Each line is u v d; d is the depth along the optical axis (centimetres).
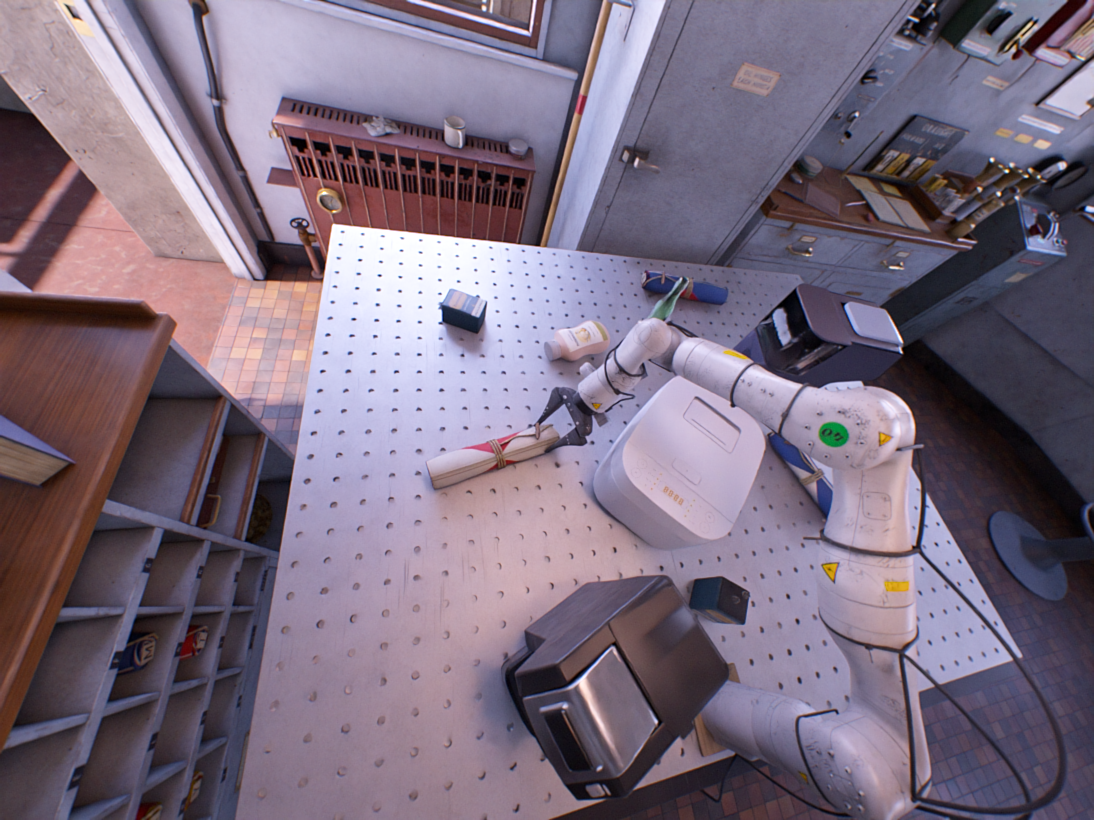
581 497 84.2
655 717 42.4
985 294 220.4
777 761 54.2
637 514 73.6
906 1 86.6
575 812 60.1
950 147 172.0
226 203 145.3
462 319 93.5
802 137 111.4
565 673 42.2
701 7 82.9
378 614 65.2
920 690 83.4
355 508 71.8
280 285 175.9
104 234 165.8
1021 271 205.5
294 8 108.8
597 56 104.8
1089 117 169.5
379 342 89.4
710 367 54.6
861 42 92.3
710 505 69.3
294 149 128.1
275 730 55.7
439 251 107.5
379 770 56.5
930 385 269.7
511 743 61.7
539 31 119.7
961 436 251.6
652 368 107.4
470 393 89.2
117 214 171.8
